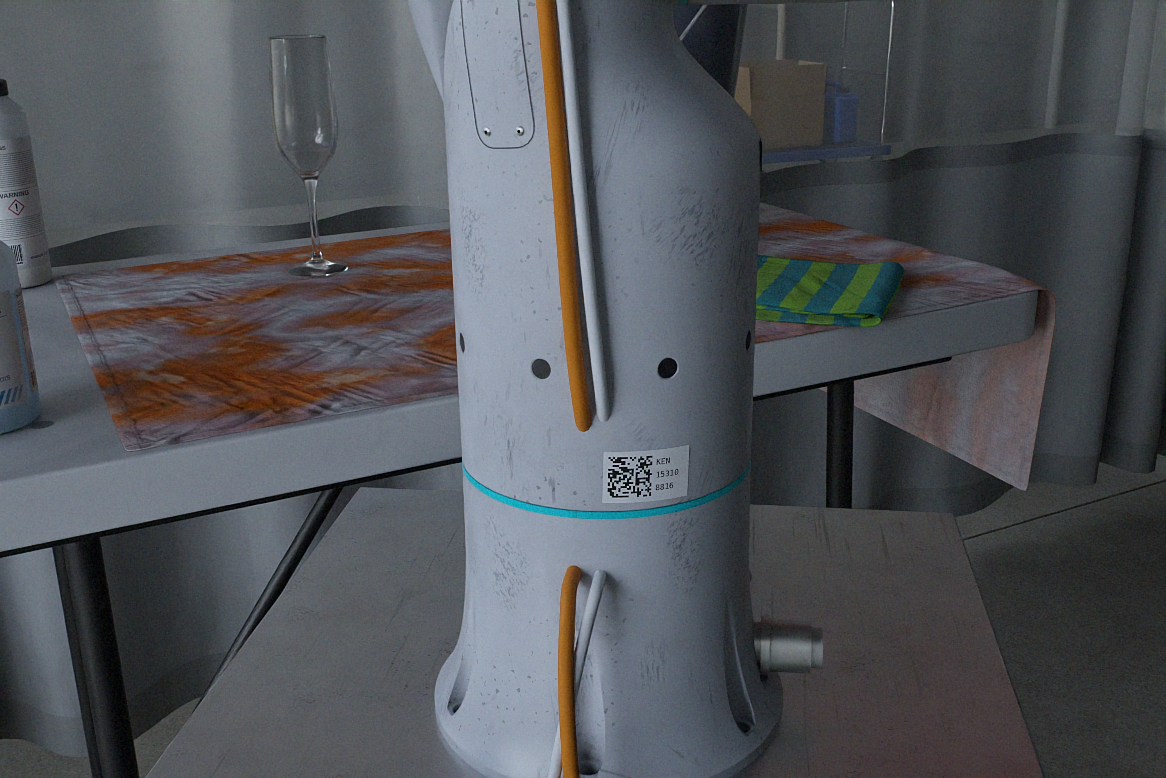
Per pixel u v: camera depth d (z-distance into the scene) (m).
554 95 0.410
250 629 1.102
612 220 0.430
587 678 0.491
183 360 0.911
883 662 0.586
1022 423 1.144
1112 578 2.085
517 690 0.503
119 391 0.847
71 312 1.040
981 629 0.613
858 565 0.678
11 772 1.630
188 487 0.759
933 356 1.025
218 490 0.768
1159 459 2.564
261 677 0.581
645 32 0.429
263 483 0.781
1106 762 1.616
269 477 0.782
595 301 0.434
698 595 0.491
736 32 1.133
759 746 0.518
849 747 0.524
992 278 1.094
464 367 0.487
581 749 0.501
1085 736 1.670
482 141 0.438
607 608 0.480
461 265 0.471
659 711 0.494
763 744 0.521
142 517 0.751
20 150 1.089
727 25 1.113
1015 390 1.145
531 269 0.442
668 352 0.450
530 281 0.444
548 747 0.496
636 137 0.422
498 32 0.417
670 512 0.472
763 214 1.380
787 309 1.000
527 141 0.427
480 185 0.446
